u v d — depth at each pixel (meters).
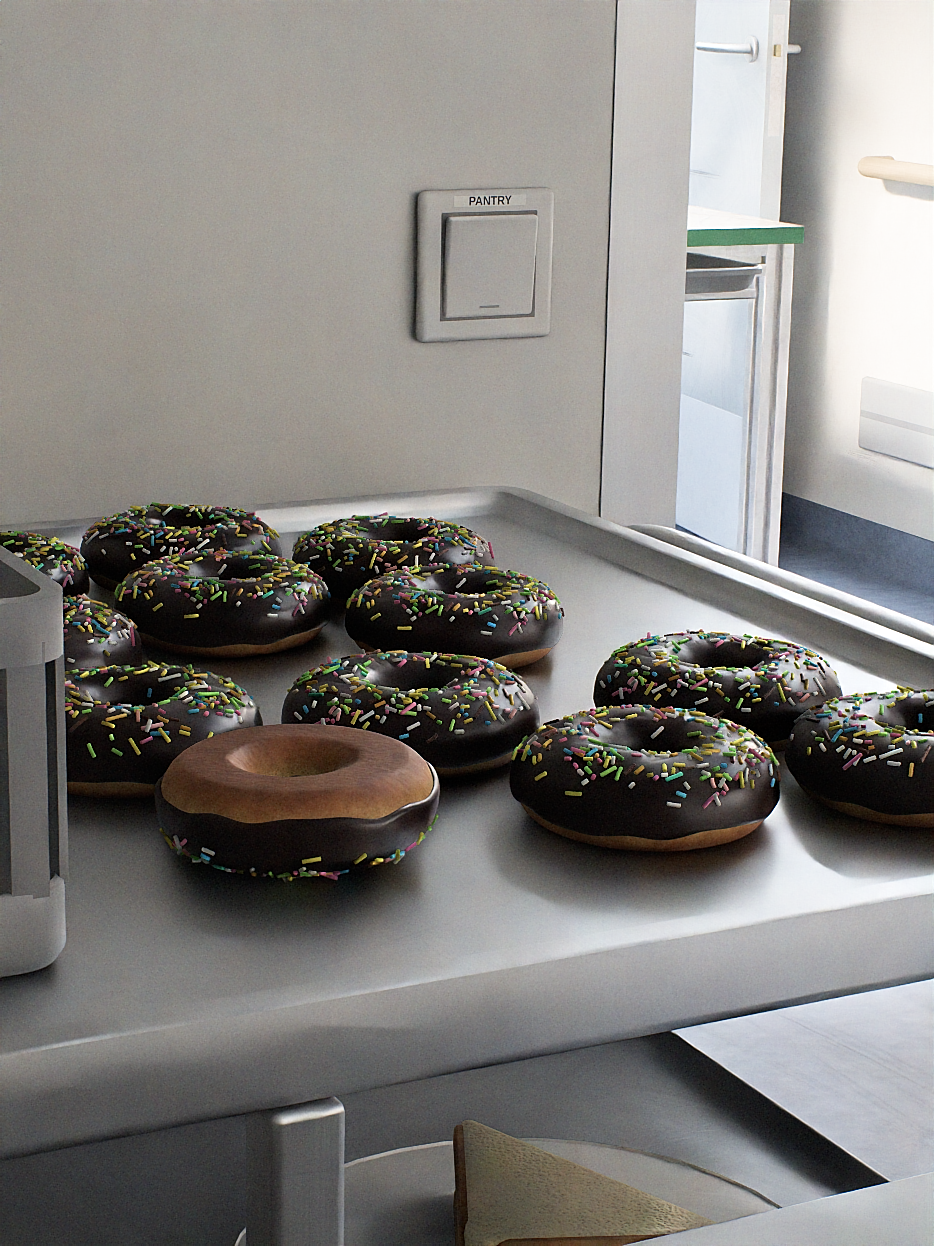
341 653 1.082
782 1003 0.768
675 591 1.201
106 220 1.317
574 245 1.445
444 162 1.396
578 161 1.434
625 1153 1.120
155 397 1.351
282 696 1.017
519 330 1.431
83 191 1.307
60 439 1.332
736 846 0.855
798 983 0.768
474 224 1.396
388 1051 0.707
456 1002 0.713
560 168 1.429
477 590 1.096
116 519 1.192
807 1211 0.669
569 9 1.409
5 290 1.301
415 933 0.773
